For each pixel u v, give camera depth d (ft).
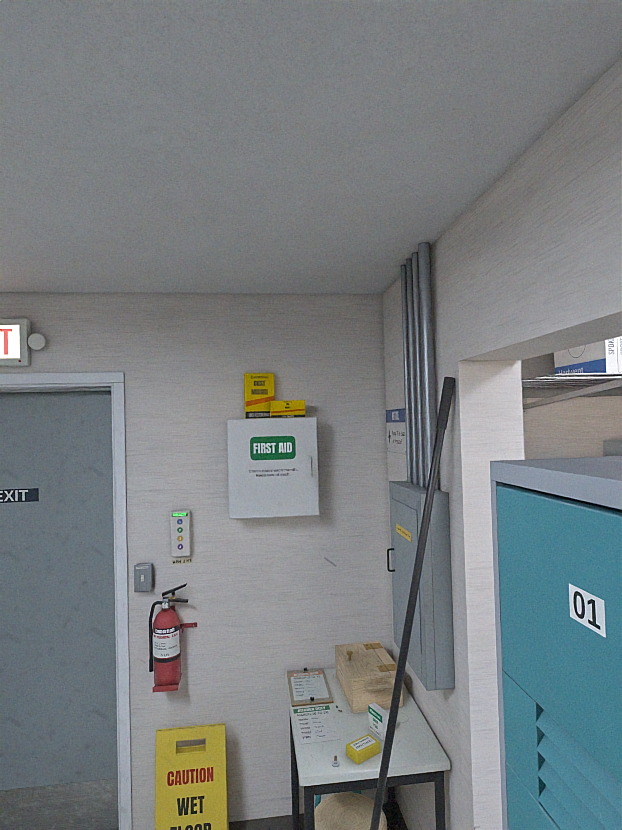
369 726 5.939
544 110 3.218
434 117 3.262
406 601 5.795
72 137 3.379
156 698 7.206
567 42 2.638
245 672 7.364
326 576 7.543
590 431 8.113
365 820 5.789
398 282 6.904
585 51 2.707
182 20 2.429
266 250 5.674
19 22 2.416
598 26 2.535
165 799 6.623
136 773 7.146
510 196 3.940
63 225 4.831
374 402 7.702
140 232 5.054
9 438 7.539
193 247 5.518
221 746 6.811
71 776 7.515
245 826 7.298
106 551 7.661
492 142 3.575
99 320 7.253
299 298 7.608
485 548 4.975
